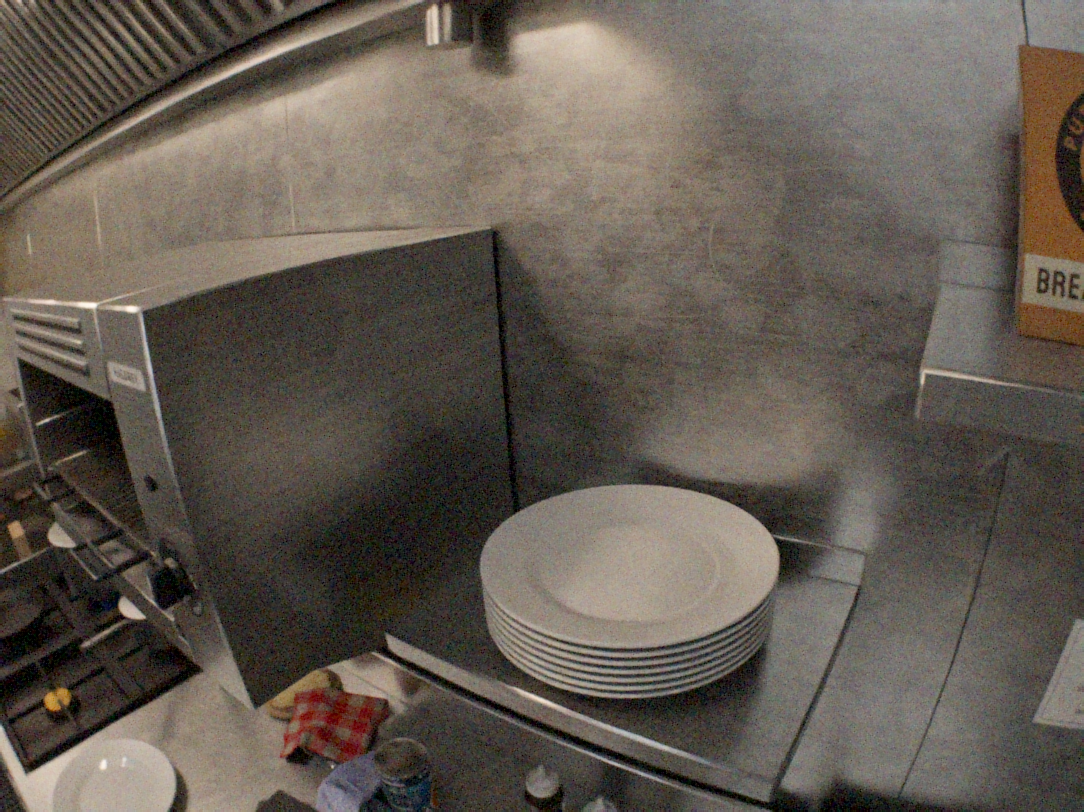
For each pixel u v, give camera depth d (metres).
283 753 1.047
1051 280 0.345
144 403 0.491
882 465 0.635
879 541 0.658
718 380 0.710
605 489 0.766
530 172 0.755
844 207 0.581
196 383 0.507
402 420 0.723
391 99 0.831
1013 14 0.423
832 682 0.737
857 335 0.613
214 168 1.107
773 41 0.561
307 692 1.181
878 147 0.544
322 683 1.226
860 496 0.658
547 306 0.800
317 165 0.946
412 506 0.754
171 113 1.094
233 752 1.053
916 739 0.690
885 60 0.510
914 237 0.553
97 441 0.980
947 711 0.657
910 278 0.567
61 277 1.832
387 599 0.736
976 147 0.491
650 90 0.647
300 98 0.927
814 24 0.534
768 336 0.665
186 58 0.838
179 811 0.893
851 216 0.580
